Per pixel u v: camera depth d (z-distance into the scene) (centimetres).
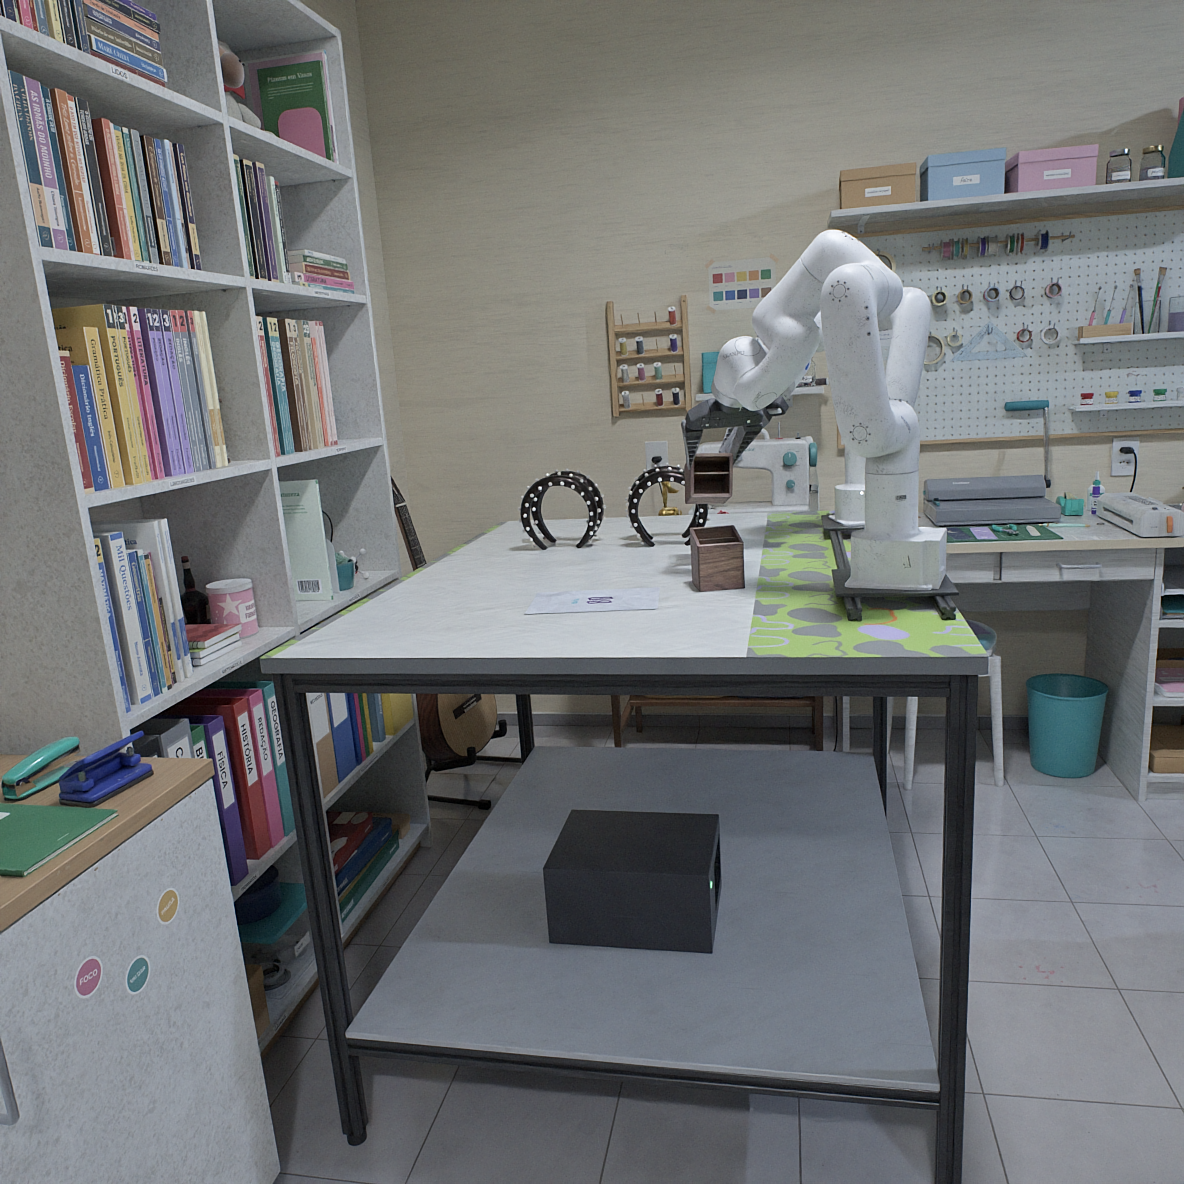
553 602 160.0
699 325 302.7
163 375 156.9
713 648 128.3
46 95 132.5
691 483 177.1
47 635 139.1
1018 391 286.9
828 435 303.1
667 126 290.5
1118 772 274.0
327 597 213.9
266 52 218.8
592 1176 150.1
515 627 146.1
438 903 190.2
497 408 322.0
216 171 172.7
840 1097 137.8
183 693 155.9
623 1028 150.3
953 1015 131.8
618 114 292.4
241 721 175.2
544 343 313.7
